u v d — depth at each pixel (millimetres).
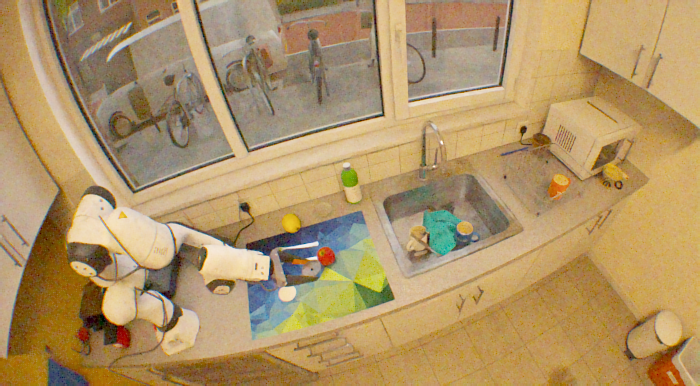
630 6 844
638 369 1221
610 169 1259
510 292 1538
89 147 598
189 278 870
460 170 1349
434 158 1263
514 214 1146
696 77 687
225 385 920
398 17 898
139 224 387
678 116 1030
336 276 939
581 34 1182
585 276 1817
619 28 948
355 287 909
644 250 1418
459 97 1254
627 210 1515
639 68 933
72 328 456
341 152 1111
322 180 1173
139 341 612
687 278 1099
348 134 1174
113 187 748
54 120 390
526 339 1520
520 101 1394
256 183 1006
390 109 1177
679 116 1024
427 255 1198
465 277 940
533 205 1157
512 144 1512
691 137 984
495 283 1251
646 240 1394
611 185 1253
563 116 1277
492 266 969
